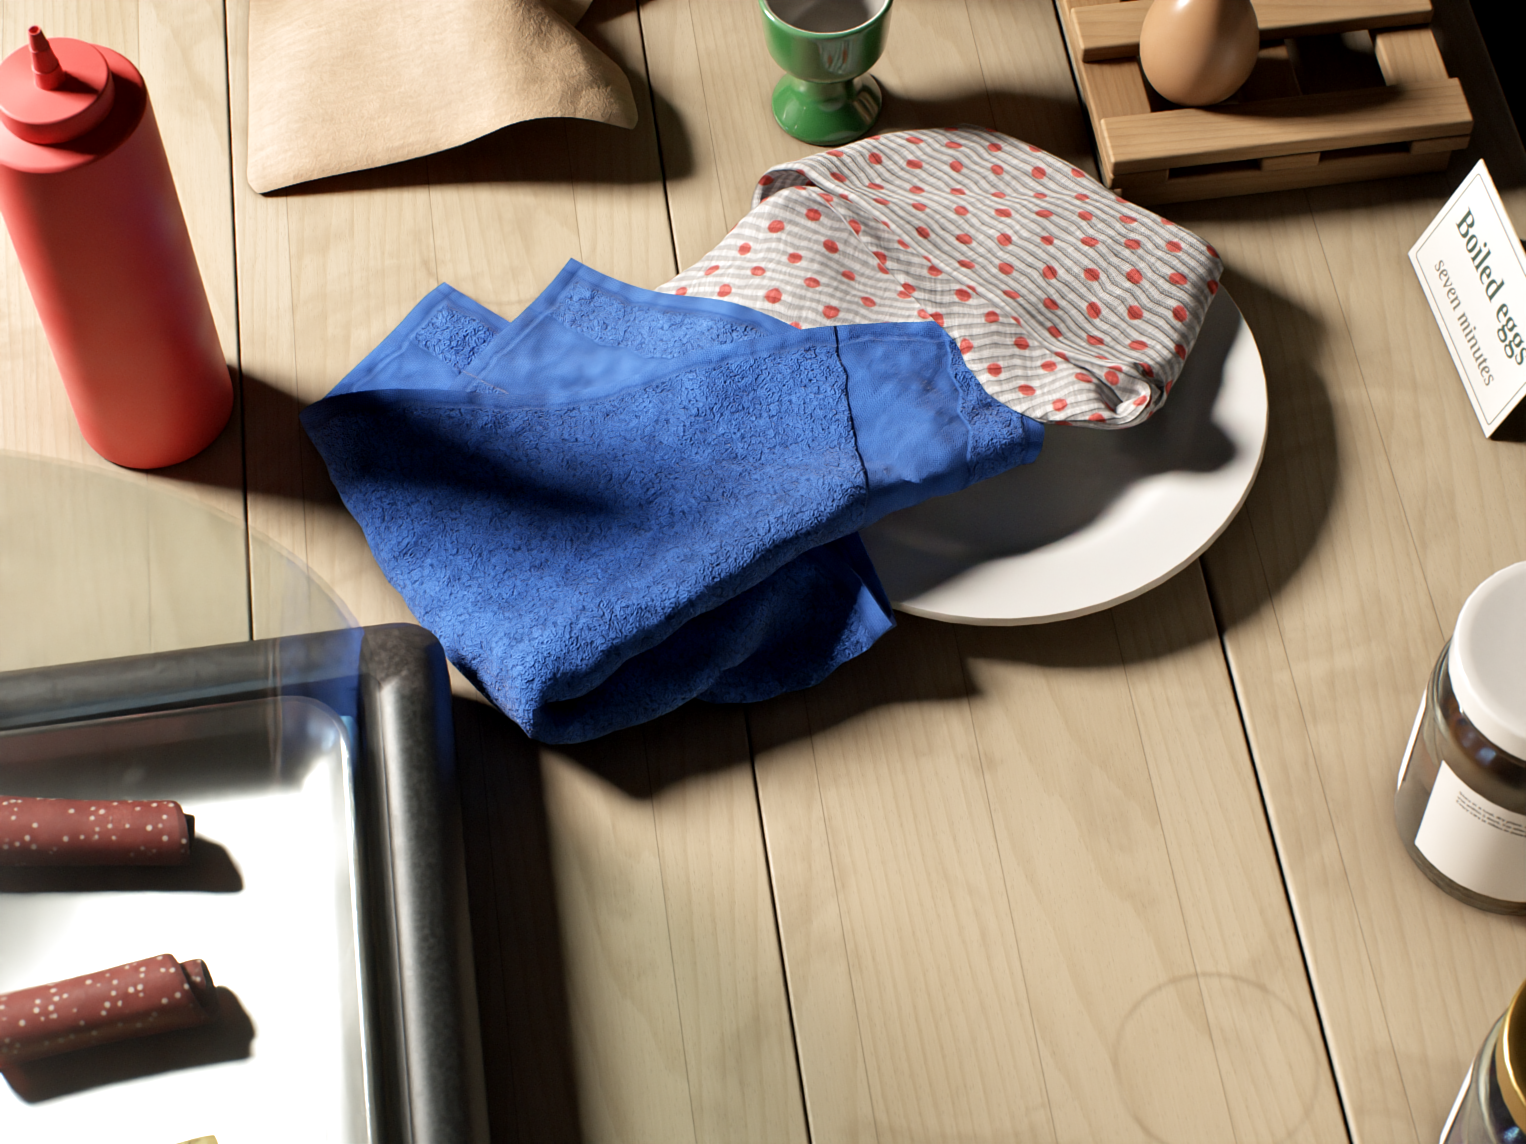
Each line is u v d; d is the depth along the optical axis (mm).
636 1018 902
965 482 974
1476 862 892
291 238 1078
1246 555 991
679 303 1035
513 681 932
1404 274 1056
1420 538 993
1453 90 1064
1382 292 1052
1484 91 1104
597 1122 884
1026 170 1058
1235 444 995
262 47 1121
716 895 925
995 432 981
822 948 914
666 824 940
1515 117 2131
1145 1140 876
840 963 911
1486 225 1019
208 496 1015
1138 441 1009
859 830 937
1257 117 1059
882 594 959
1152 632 975
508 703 939
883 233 1026
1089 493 998
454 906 890
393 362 1040
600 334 1040
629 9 1138
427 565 972
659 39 1129
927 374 999
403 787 908
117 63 913
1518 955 907
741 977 909
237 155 1101
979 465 974
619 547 962
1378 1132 876
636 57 1124
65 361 979
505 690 937
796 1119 883
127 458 1016
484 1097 859
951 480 971
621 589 942
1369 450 1014
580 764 952
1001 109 1104
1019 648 973
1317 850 929
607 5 1139
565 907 924
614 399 1012
